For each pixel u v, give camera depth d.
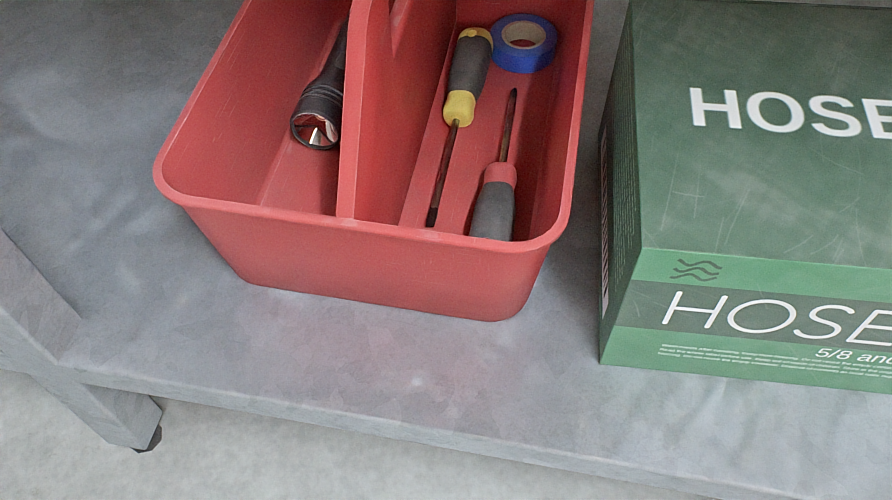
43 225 0.567
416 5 0.504
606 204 0.524
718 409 0.472
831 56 0.460
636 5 0.493
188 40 0.695
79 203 0.580
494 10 0.683
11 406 0.693
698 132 0.424
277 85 0.592
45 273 0.541
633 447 0.458
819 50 0.464
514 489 0.640
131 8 0.724
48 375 0.519
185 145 0.469
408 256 0.442
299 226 0.434
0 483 0.651
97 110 0.641
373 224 0.416
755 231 0.382
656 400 0.476
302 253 0.466
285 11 0.595
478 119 0.624
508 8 0.678
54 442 0.672
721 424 0.466
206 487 0.645
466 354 0.497
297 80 0.629
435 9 0.579
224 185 0.522
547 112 0.628
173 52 0.685
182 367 0.494
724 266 0.381
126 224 0.567
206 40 0.695
